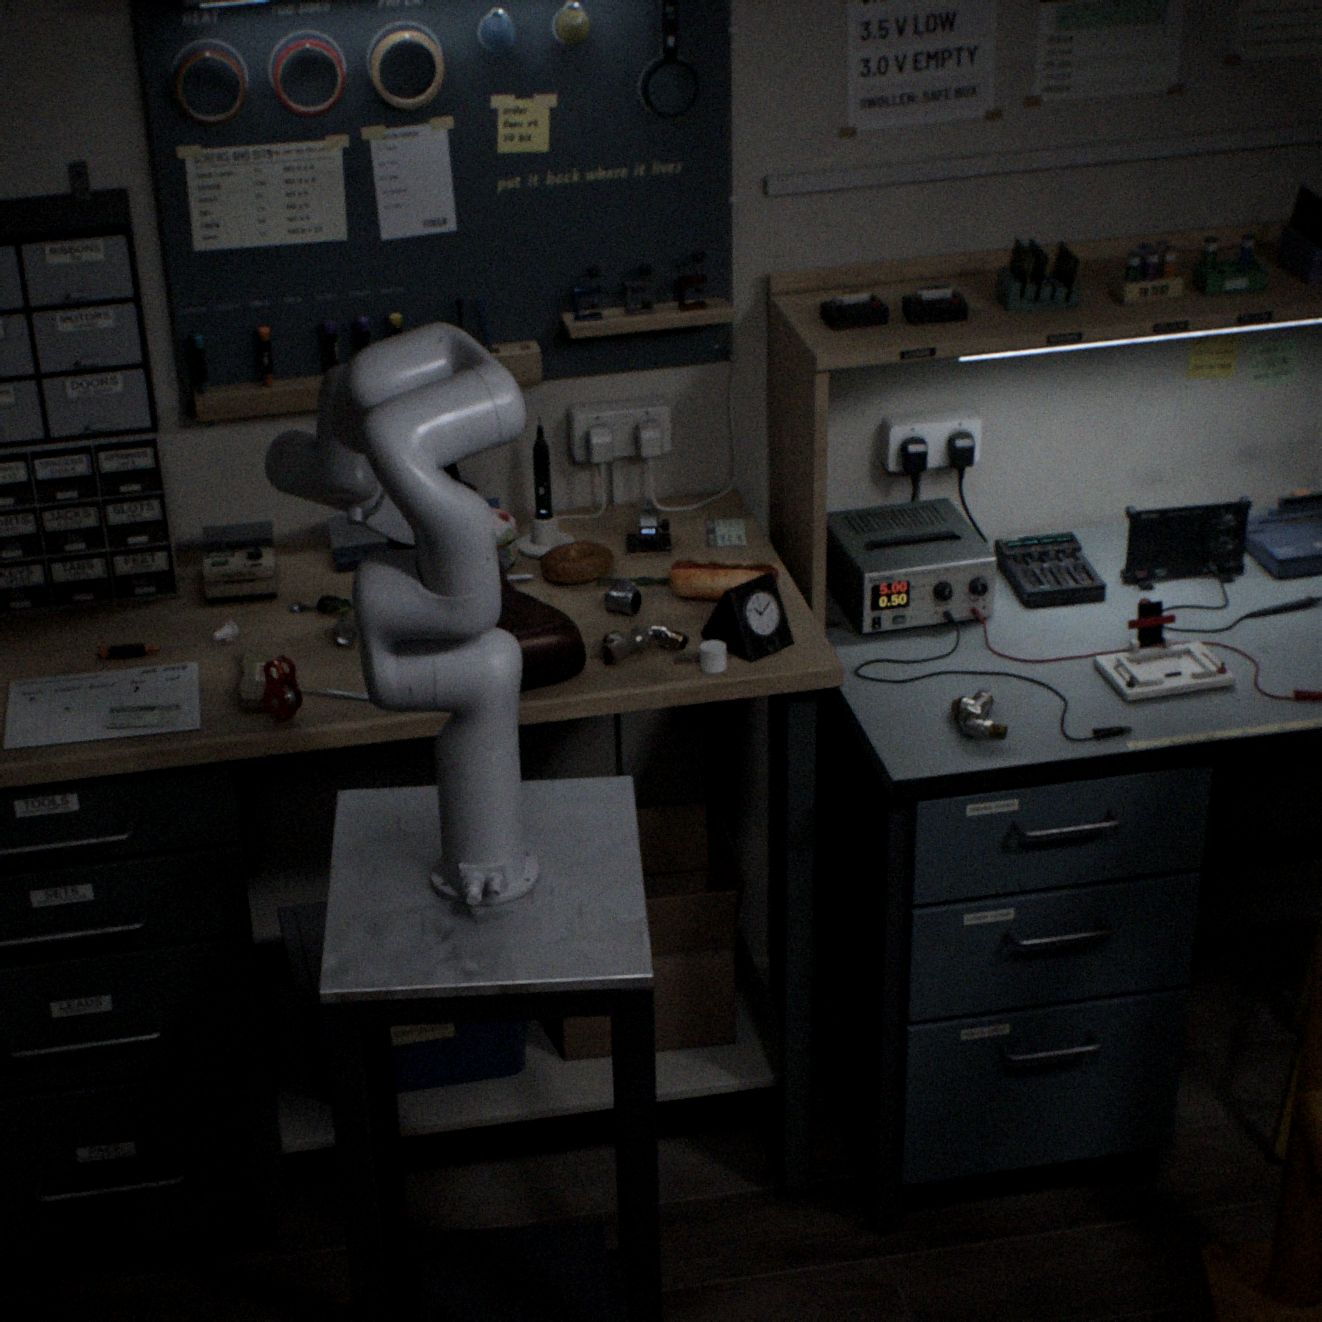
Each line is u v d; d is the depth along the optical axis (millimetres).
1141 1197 3775
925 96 3535
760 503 3822
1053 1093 3621
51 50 3319
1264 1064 4035
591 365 3646
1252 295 3520
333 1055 2805
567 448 3726
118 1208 3607
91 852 3300
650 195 3529
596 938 2821
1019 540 3787
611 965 2774
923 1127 3615
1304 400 3877
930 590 3606
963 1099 3600
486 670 2750
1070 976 3516
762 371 3711
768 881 4181
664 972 3764
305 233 3480
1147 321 3455
